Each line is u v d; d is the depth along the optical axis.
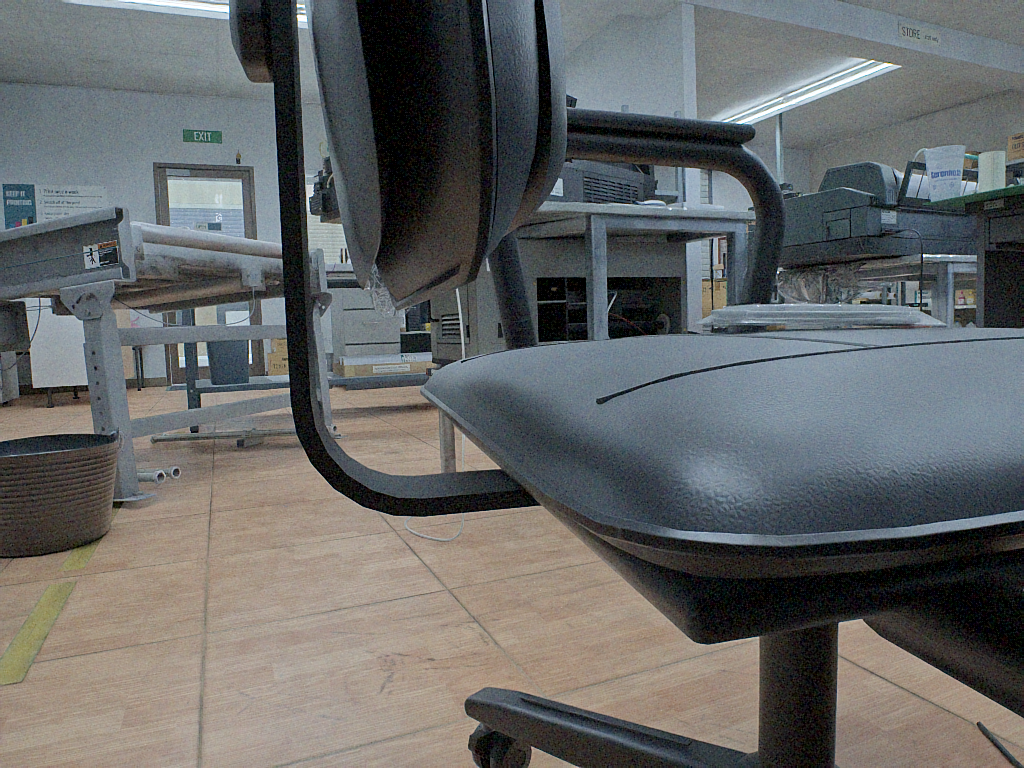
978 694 0.810
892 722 0.765
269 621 1.105
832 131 8.507
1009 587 0.206
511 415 0.305
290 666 0.952
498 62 0.171
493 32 0.168
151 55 5.462
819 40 5.049
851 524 0.161
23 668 0.952
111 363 1.856
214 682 0.911
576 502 0.197
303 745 0.766
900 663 0.896
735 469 0.173
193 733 0.792
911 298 8.181
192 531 1.629
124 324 5.334
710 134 0.724
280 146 0.340
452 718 0.813
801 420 0.192
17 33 4.905
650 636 1.010
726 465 0.175
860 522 0.162
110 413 1.848
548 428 0.254
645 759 0.539
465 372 0.488
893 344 0.306
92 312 1.836
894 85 6.799
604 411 0.239
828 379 0.231
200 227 6.549
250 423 3.577
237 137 6.603
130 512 1.821
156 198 6.360
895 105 7.467
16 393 5.209
